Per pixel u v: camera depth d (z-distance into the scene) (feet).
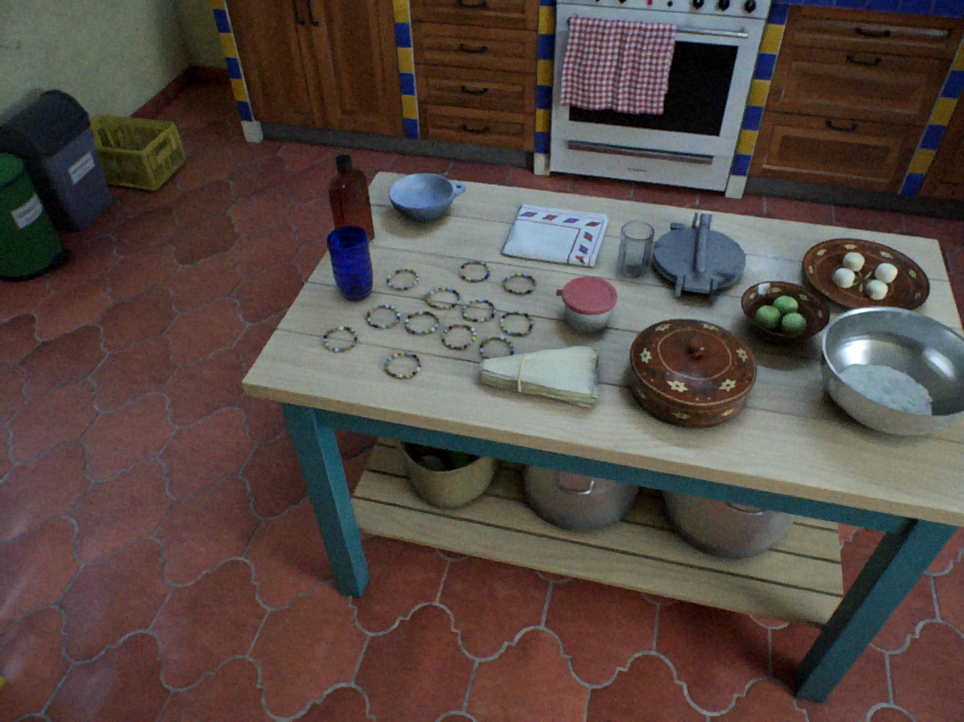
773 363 4.606
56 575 6.770
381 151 11.888
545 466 4.682
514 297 5.087
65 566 6.833
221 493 7.369
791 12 8.919
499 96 10.612
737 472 4.045
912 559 4.383
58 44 10.662
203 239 10.336
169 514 7.209
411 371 4.620
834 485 3.969
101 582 6.715
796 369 4.566
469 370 4.616
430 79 10.683
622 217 5.715
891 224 10.270
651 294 5.081
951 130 9.384
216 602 6.563
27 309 9.377
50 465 7.650
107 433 7.934
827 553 5.936
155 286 9.648
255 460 7.647
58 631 6.395
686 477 4.424
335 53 10.756
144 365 8.639
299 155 11.856
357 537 6.171
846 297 4.967
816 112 9.654
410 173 11.412
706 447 4.164
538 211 5.762
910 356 4.419
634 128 10.256
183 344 8.871
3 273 9.699
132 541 7.018
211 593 6.624
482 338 4.813
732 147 10.097
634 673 6.058
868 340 4.477
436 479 5.873
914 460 4.071
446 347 4.761
